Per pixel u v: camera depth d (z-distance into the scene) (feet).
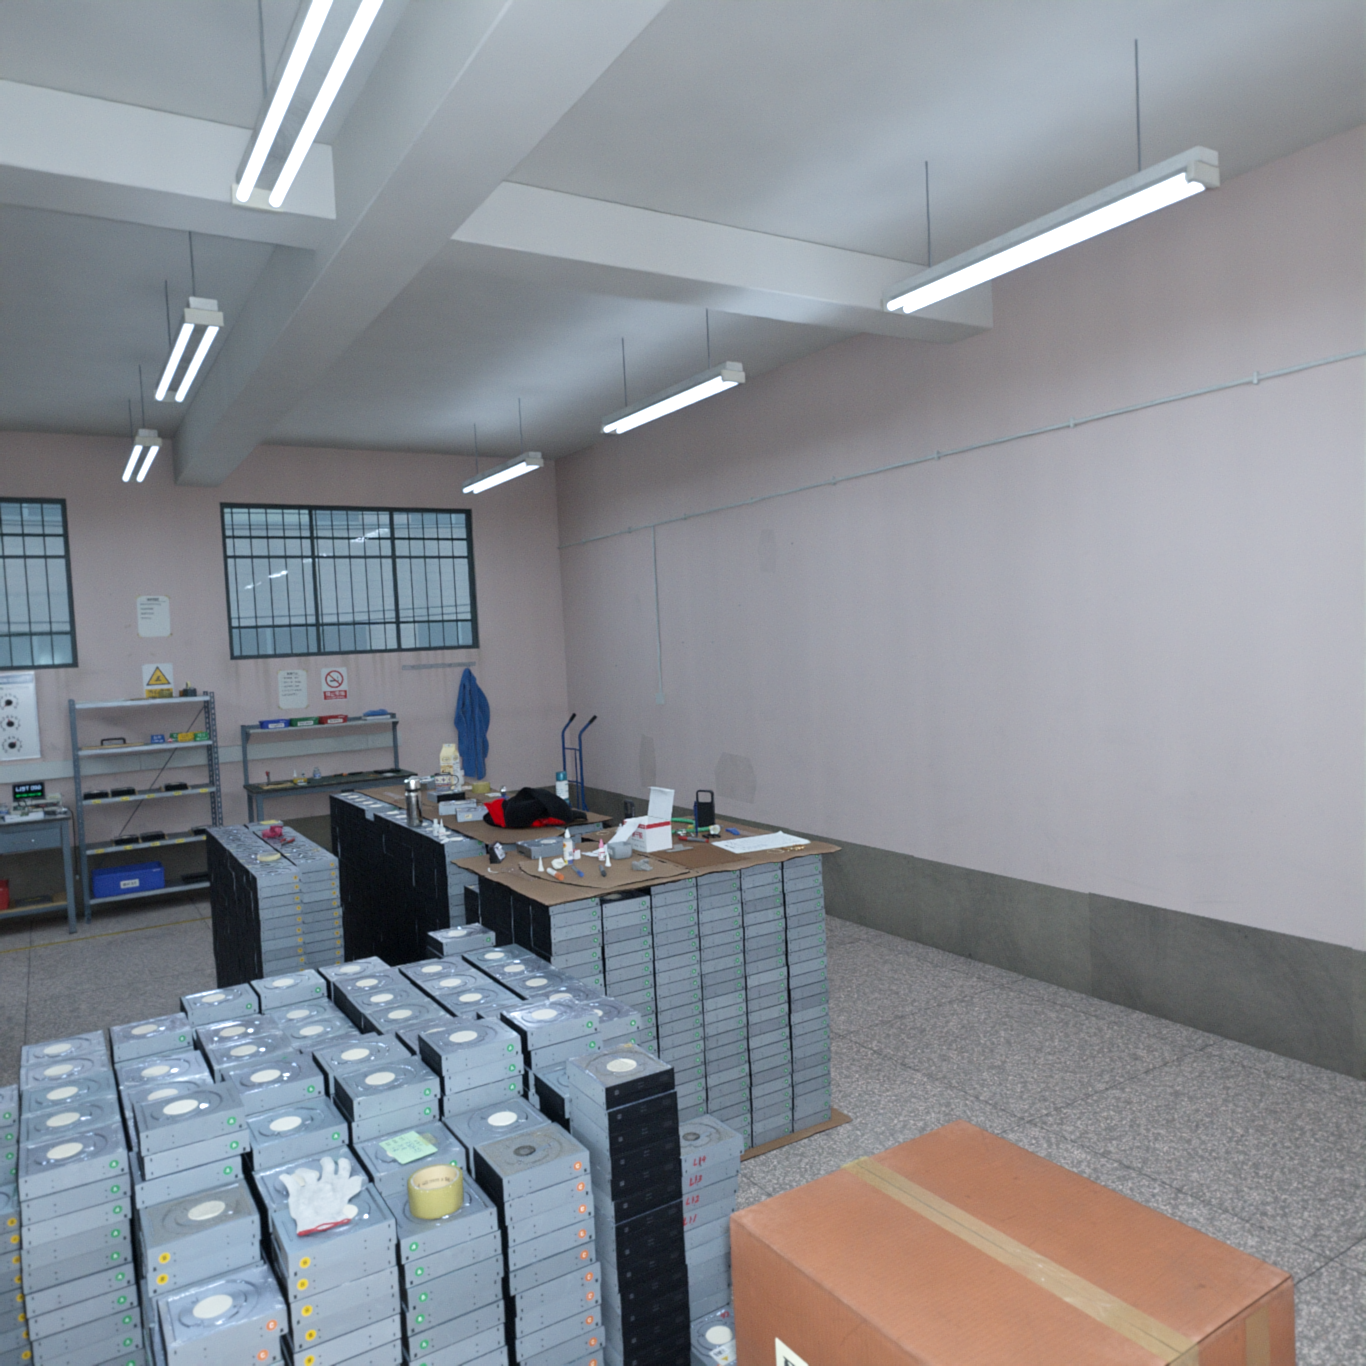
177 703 25.344
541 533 30.327
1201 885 14.068
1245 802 13.473
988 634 16.951
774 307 14.857
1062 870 16.004
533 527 30.193
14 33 8.915
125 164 10.088
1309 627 12.651
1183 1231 4.193
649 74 10.047
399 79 9.062
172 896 25.323
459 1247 5.792
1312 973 12.874
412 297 15.995
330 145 11.109
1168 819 14.422
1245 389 13.125
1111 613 14.978
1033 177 12.788
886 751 19.203
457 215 10.417
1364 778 12.231
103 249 13.590
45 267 14.099
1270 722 13.130
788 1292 4.150
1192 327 13.665
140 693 24.920
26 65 9.393
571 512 29.793
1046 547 15.867
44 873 23.919
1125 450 14.617
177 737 24.881
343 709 27.423
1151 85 10.719
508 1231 5.974
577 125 10.962
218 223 11.103
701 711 24.554
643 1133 6.250
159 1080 7.282
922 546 18.085
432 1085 6.718
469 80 7.966
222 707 25.876
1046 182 12.952
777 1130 11.678
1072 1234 4.216
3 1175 7.587
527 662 30.145
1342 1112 11.695
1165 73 10.496
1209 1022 14.082
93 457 24.348
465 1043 6.938
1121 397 14.616
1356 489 12.101
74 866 24.230
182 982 18.598
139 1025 8.399
